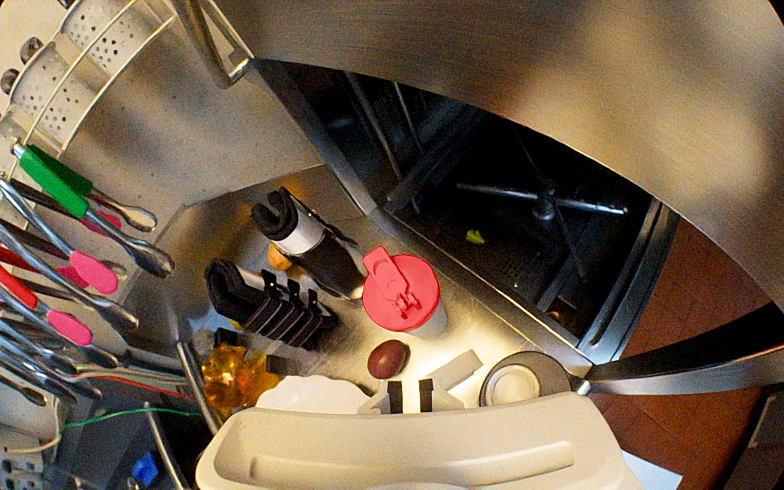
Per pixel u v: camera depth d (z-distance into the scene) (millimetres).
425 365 497
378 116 568
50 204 222
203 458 93
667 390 169
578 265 539
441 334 512
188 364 635
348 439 121
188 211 542
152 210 510
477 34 100
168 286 585
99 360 288
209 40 248
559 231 668
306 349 554
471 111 695
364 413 151
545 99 104
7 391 249
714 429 607
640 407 874
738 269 836
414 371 498
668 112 61
